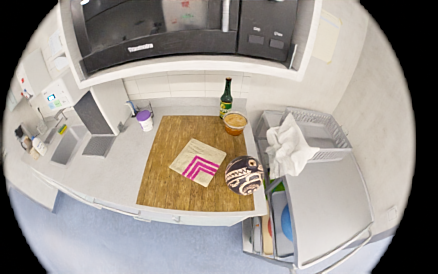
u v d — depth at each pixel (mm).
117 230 1016
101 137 619
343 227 295
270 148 585
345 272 467
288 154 509
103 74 233
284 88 678
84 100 434
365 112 433
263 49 212
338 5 184
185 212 423
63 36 114
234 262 898
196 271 843
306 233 323
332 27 311
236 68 239
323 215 352
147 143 611
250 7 148
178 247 989
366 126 436
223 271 843
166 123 695
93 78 232
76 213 1016
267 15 155
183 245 1005
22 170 447
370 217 266
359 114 488
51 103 282
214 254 956
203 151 579
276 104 773
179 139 626
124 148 590
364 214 292
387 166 257
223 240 1043
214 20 175
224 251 973
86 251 752
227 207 434
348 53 383
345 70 477
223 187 482
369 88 361
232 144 609
